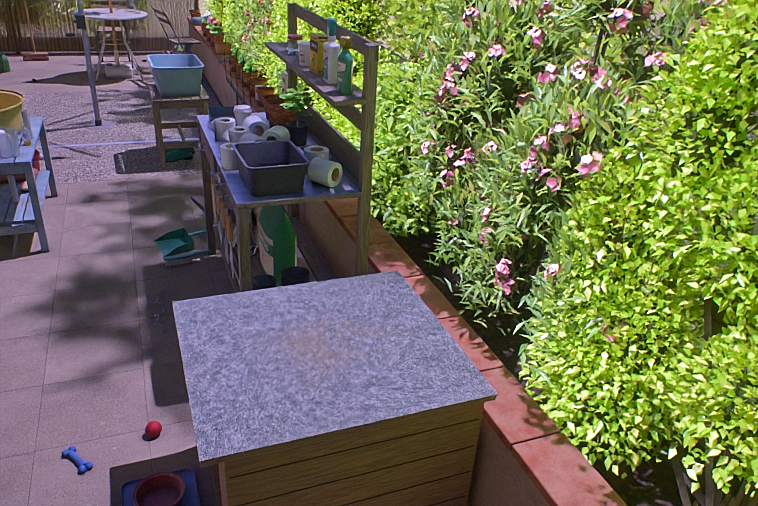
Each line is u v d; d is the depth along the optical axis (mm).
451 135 3175
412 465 1908
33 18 8562
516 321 3040
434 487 1995
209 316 2102
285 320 2107
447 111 3090
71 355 2870
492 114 2822
